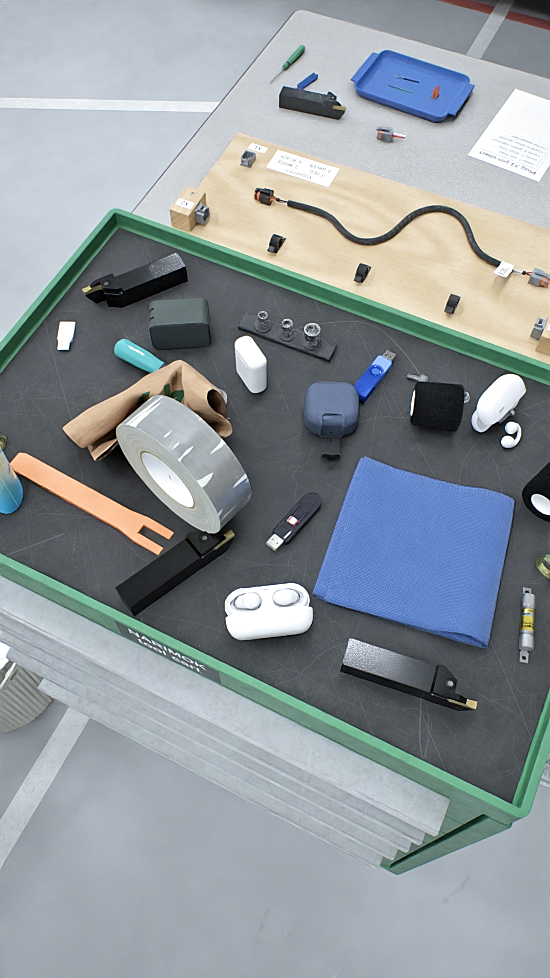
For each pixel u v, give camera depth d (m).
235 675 0.711
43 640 0.885
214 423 0.826
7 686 1.426
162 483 0.784
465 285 1.176
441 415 0.821
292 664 0.735
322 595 0.762
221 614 0.759
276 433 0.856
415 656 0.738
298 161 1.307
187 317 0.880
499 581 0.766
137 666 0.779
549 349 1.102
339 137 1.372
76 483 0.822
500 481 0.826
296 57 1.468
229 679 0.724
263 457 0.842
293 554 0.788
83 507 0.808
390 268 1.194
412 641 0.745
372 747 0.686
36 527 0.804
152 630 0.732
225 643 0.745
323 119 1.394
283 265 1.198
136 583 0.748
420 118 1.394
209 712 0.757
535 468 0.834
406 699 0.719
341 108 1.372
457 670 0.732
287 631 0.718
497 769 0.690
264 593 0.751
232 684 0.735
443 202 1.260
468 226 1.221
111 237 0.997
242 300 0.947
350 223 1.239
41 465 0.832
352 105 1.412
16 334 0.904
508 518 0.797
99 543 0.795
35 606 0.809
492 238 1.222
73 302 0.947
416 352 0.908
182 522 0.806
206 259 0.979
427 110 1.398
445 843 0.897
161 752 1.194
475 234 1.226
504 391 0.821
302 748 0.741
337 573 0.770
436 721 0.710
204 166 1.339
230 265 0.973
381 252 1.209
